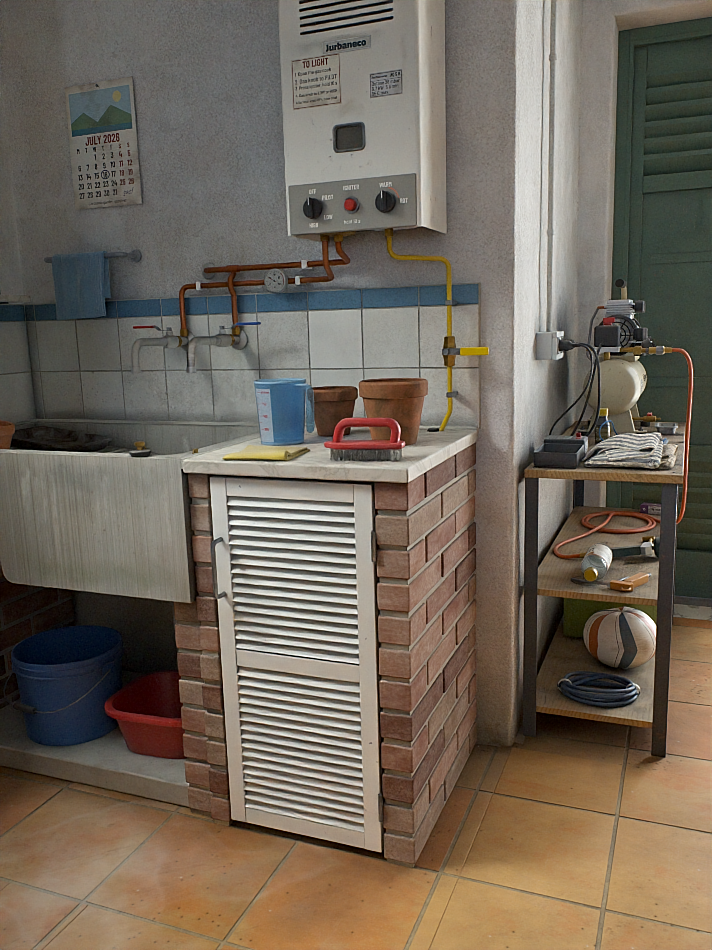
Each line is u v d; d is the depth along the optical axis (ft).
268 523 5.566
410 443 5.981
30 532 6.292
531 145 6.893
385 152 5.947
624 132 9.889
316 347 7.130
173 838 6.052
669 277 10.147
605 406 8.328
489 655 7.118
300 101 6.111
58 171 7.845
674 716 7.651
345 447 5.326
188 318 7.553
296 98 6.118
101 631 7.724
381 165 5.975
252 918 5.209
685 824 6.030
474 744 7.153
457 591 6.456
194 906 5.333
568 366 9.572
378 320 6.877
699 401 10.280
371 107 5.925
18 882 5.629
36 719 7.029
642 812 6.191
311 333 7.123
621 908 5.198
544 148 7.472
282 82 6.140
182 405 7.750
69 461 6.023
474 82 6.305
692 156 9.763
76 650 7.774
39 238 8.073
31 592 8.140
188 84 7.189
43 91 7.749
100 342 7.965
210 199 7.309
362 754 5.605
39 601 8.220
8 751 7.063
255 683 5.845
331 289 7.047
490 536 6.917
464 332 6.625
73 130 7.671
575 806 6.293
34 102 7.807
